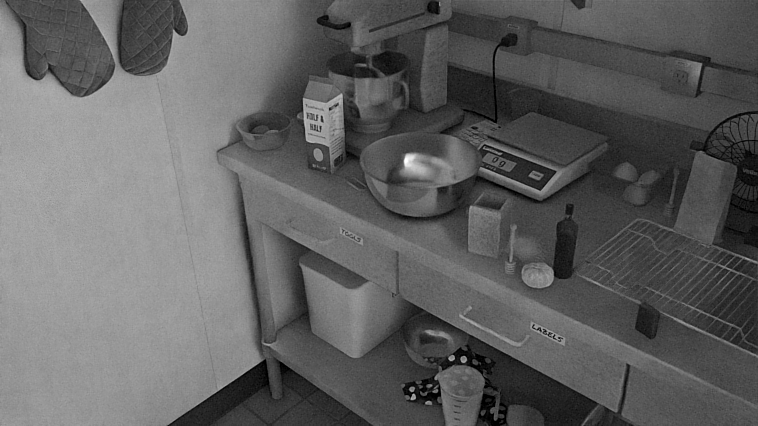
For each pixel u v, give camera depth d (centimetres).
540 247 153.6
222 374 231.8
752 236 150.4
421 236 158.5
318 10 209.9
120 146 177.9
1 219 162.5
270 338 228.5
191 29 181.4
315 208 175.4
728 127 156.7
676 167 181.0
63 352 185.9
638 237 155.7
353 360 222.4
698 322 132.2
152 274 198.1
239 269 221.6
